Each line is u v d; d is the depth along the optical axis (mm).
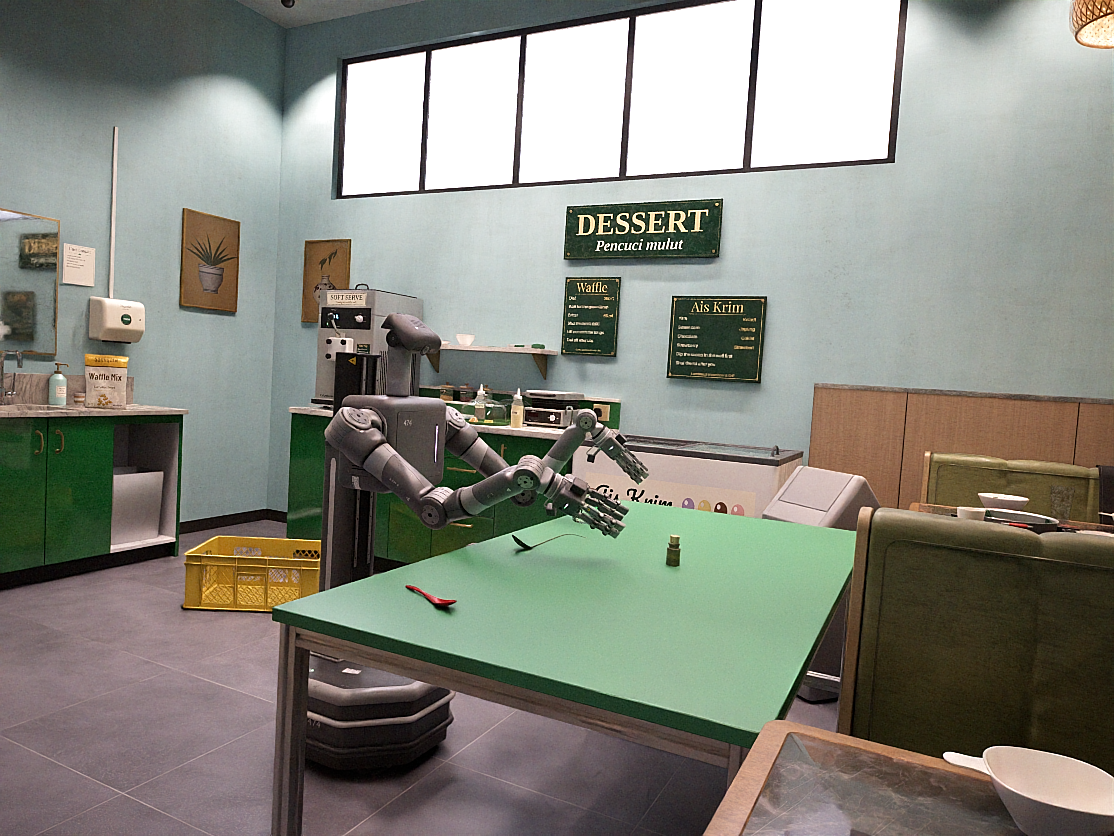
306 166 5273
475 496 1911
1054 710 1382
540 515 3749
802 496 2998
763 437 3905
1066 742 1371
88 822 1866
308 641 1356
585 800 2097
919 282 3566
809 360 3795
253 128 5153
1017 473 3279
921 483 3561
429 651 1225
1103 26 2465
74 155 4132
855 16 3731
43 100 3972
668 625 1412
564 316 4375
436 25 4762
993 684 1424
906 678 1489
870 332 3666
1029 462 3274
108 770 2101
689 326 4044
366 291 4418
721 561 1955
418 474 2032
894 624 1510
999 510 2610
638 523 2409
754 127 3960
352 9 4981
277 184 5370
